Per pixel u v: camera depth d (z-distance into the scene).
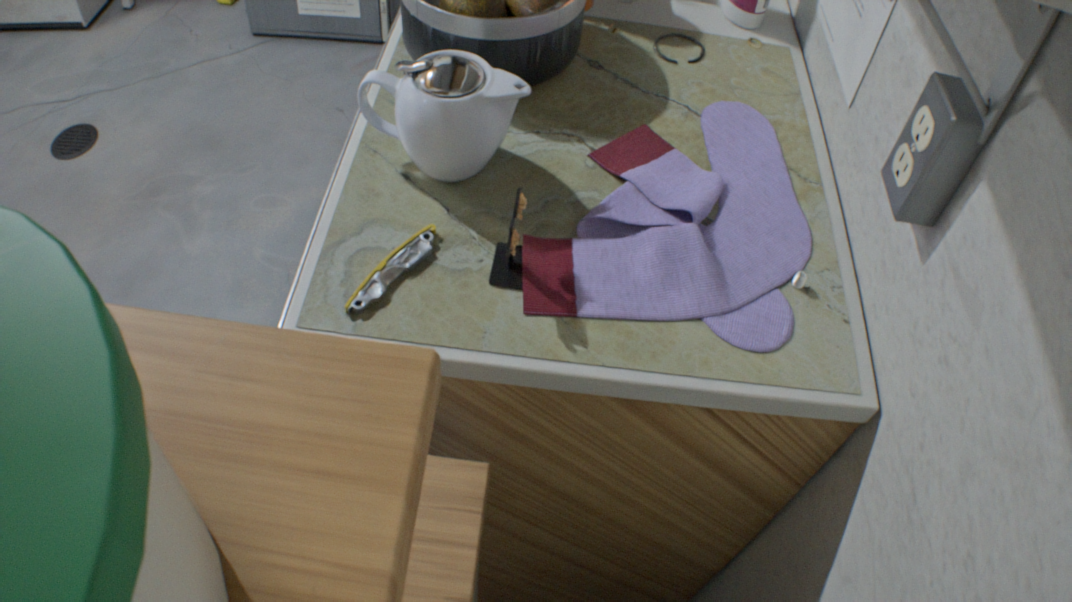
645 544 0.913
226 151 1.985
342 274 0.638
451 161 0.659
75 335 0.100
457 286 0.639
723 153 0.758
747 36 0.902
